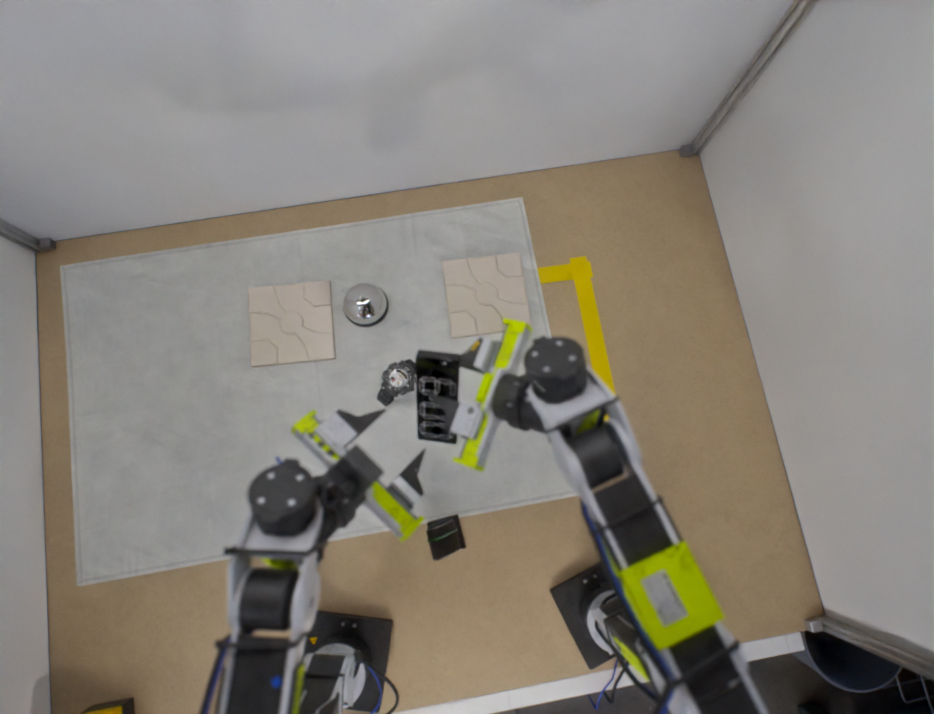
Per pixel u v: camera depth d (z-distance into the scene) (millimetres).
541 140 967
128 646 891
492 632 911
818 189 781
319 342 980
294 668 492
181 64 667
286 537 515
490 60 752
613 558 497
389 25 664
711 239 1051
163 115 746
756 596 933
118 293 998
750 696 470
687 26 754
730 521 955
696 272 1038
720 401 993
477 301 1002
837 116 725
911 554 726
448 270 1012
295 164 910
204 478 942
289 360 974
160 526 926
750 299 992
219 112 759
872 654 1497
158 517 929
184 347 983
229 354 983
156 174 871
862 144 693
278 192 984
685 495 961
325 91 755
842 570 868
